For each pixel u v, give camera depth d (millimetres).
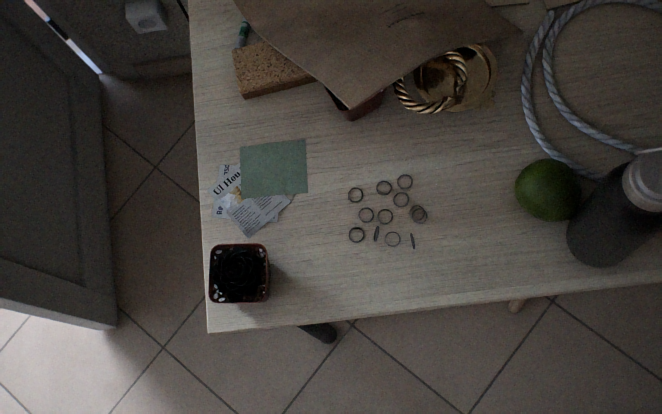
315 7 980
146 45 1711
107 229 1738
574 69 918
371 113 942
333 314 883
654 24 918
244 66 954
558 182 813
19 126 1427
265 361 1630
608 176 695
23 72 1486
